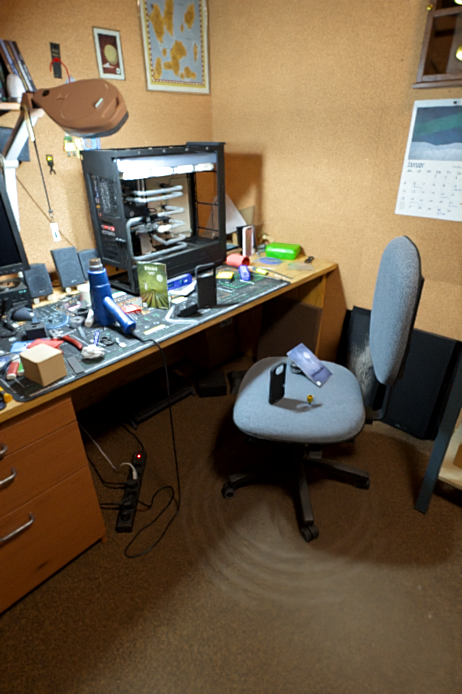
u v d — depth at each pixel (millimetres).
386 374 1235
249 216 2295
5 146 1365
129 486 1658
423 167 1612
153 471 1795
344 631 1216
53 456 1176
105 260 1676
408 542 1473
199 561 1419
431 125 1541
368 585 1337
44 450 1146
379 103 1638
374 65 1599
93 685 1106
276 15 1787
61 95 1150
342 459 1844
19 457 1095
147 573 1383
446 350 1786
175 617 1257
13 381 1101
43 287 1581
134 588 1338
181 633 1217
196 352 2552
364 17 1561
